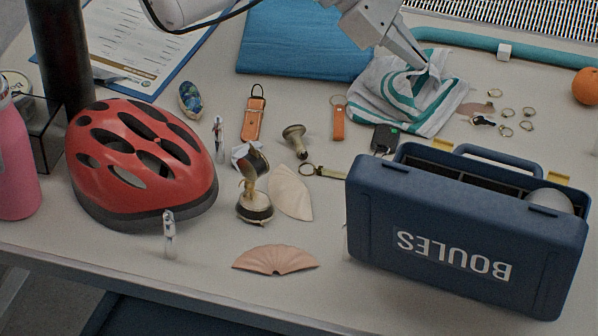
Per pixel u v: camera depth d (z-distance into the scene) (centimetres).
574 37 285.1
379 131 152.9
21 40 167.8
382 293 133.8
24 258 137.3
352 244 127.6
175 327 161.4
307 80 162.5
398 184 114.6
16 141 131.8
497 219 111.5
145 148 136.0
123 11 172.8
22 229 140.0
